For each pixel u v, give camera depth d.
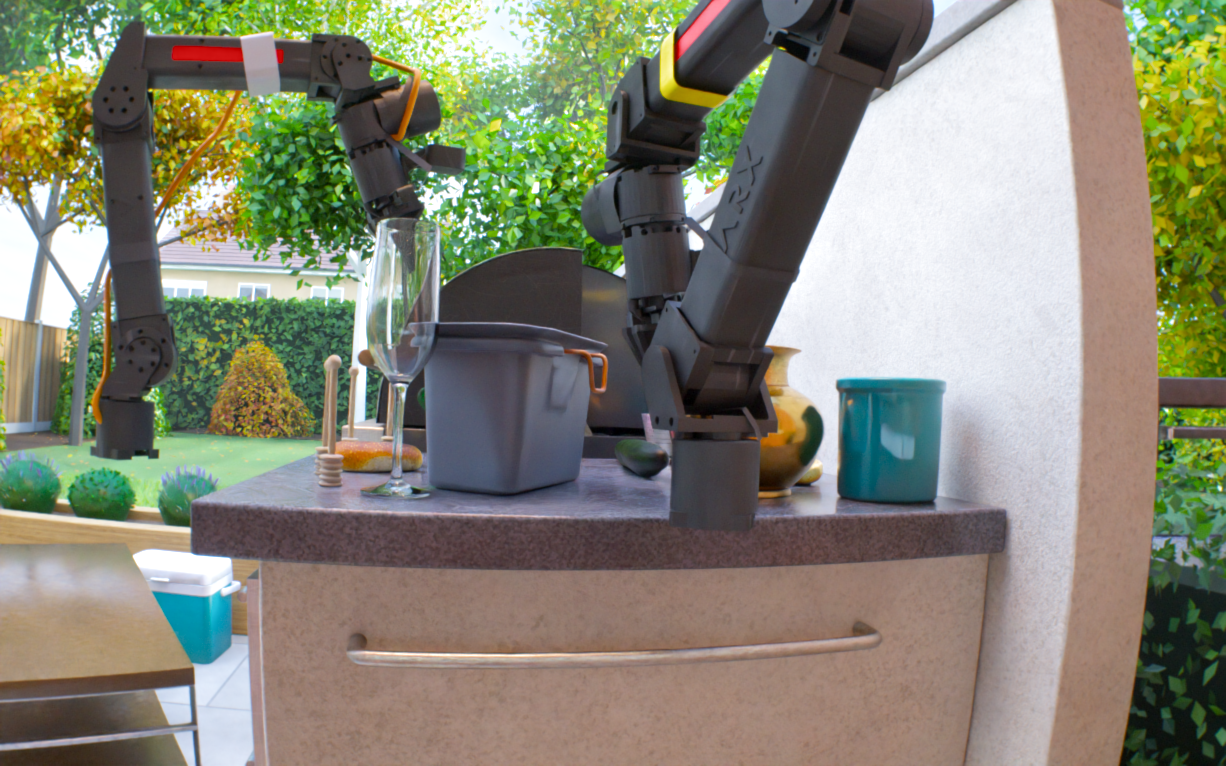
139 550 2.530
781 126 0.399
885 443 0.612
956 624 0.585
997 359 0.608
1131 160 0.530
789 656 0.514
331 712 0.488
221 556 0.462
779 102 0.401
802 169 0.411
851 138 0.407
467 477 0.605
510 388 0.591
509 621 0.516
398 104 0.778
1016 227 0.585
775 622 0.553
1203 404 1.117
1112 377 0.512
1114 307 0.516
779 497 0.648
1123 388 0.514
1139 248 0.526
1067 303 0.523
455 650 0.507
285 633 0.485
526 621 0.518
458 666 0.468
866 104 0.397
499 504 0.547
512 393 0.591
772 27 0.405
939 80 0.694
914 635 0.577
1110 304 0.515
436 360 0.612
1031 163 0.564
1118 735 0.505
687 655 0.497
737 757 0.543
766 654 0.508
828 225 0.943
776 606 0.554
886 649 0.571
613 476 0.797
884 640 0.571
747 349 0.478
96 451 0.643
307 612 0.489
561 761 0.517
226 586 2.418
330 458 0.587
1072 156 0.516
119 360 0.637
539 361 0.617
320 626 0.490
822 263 0.957
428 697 0.502
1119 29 0.539
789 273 0.452
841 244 0.907
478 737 0.507
